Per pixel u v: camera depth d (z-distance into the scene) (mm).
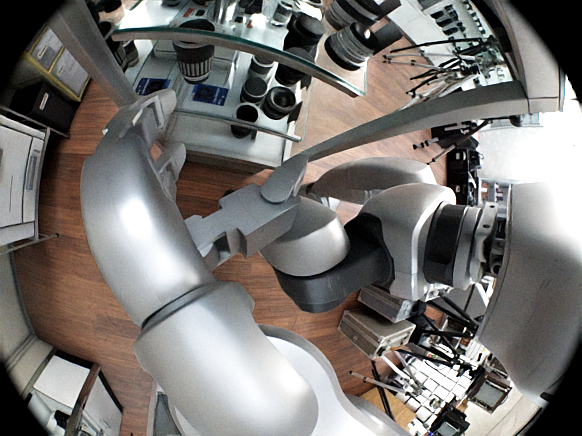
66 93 269
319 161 941
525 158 1256
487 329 69
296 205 89
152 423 294
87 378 388
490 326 67
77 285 507
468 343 1813
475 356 1675
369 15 113
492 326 65
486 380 373
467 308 1022
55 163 387
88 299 539
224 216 78
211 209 768
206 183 744
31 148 181
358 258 167
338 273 162
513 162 1524
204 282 56
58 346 390
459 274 111
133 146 53
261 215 81
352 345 1304
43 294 375
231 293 50
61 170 415
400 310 877
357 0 97
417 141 1311
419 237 132
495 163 1909
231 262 834
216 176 757
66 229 468
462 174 1448
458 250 112
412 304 937
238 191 91
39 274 367
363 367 1482
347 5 107
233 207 81
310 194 541
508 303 53
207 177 742
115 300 612
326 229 167
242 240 84
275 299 950
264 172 838
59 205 434
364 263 166
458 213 122
